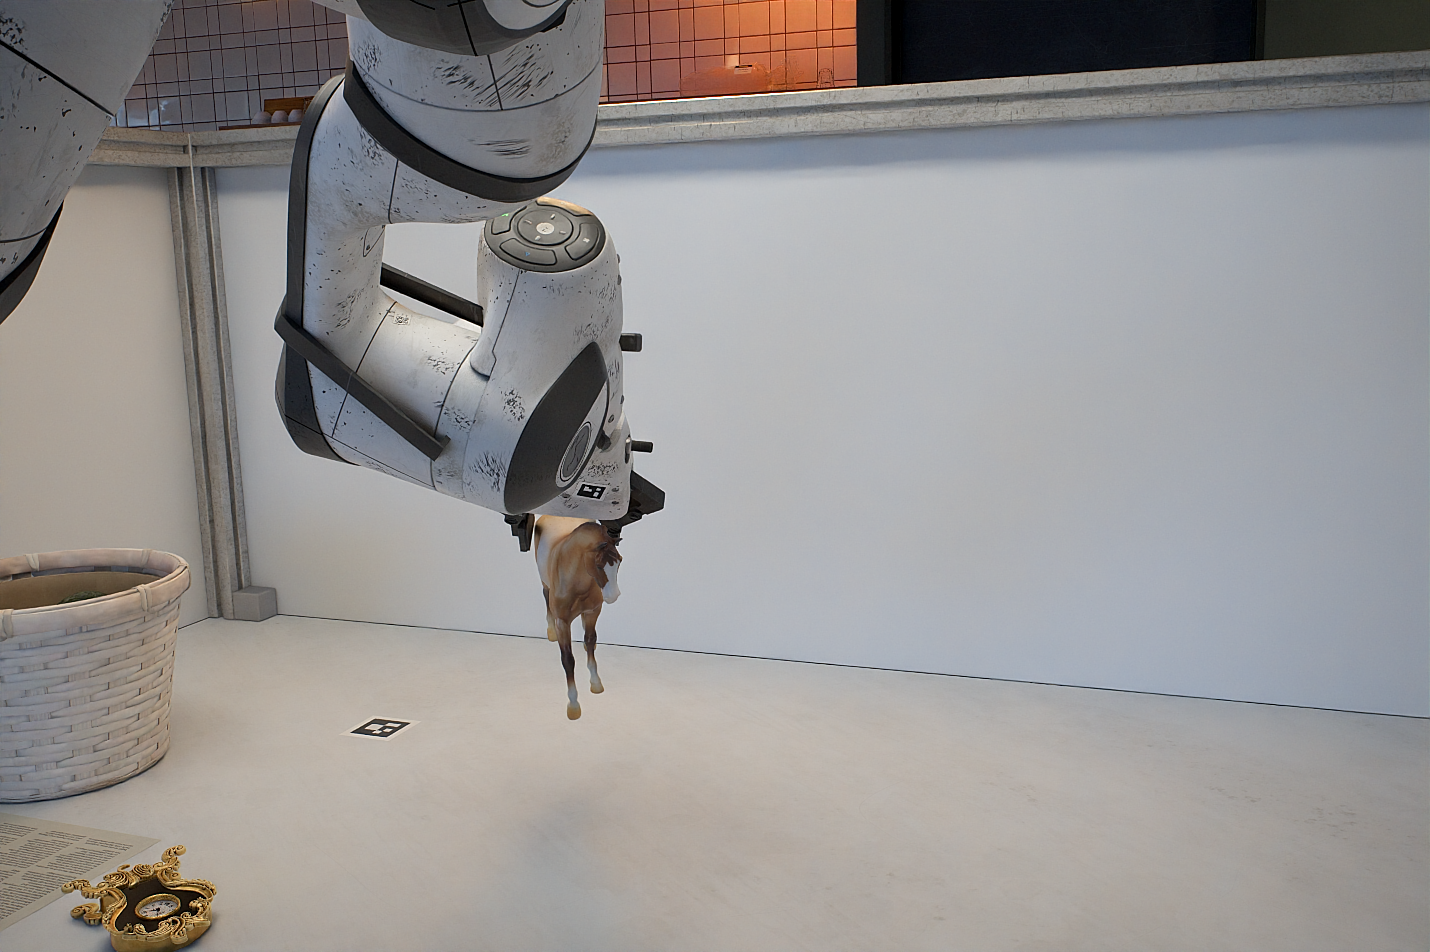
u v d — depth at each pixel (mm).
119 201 1591
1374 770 1167
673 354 1499
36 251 396
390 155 600
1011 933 914
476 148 581
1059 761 1206
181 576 1239
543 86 569
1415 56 1161
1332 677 1309
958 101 1312
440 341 774
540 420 758
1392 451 1256
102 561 1347
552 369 770
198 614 1739
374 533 1686
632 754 1250
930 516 1425
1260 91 1208
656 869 1021
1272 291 1269
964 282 1371
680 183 1462
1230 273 1280
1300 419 1280
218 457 1705
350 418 769
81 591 1341
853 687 1417
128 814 1147
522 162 593
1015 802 1122
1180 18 3556
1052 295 1342
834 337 1430
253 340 1702
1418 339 1232
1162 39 3579
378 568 1693
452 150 583
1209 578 1334
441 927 943
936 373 1397
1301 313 1264
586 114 606
